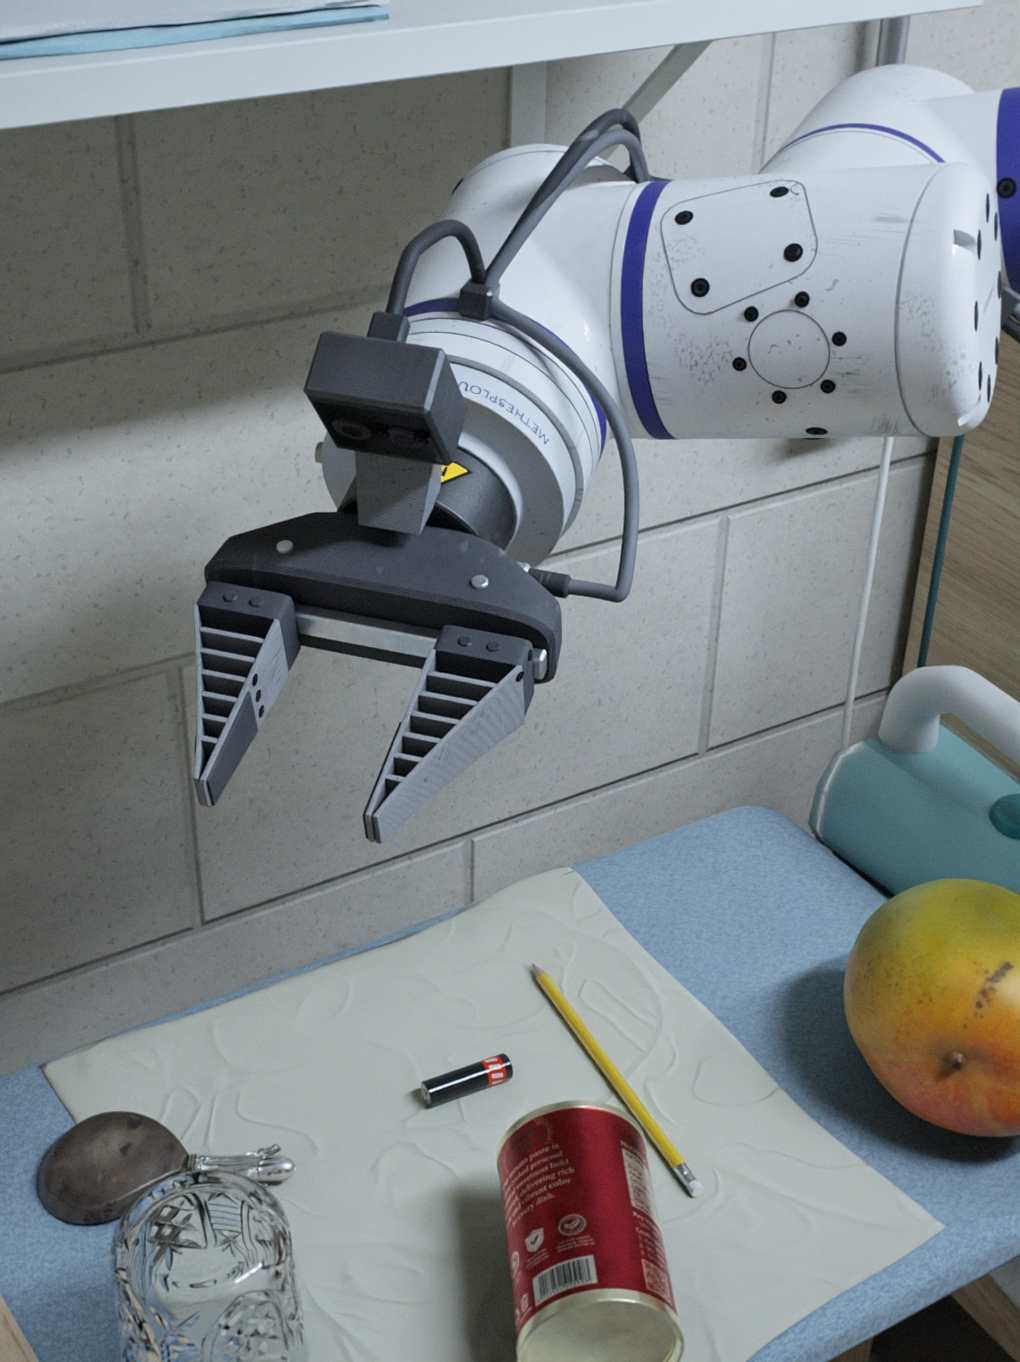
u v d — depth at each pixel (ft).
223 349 3.252
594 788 4.317
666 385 2.232
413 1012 3.341
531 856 4.313
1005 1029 2.888
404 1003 3.362
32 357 3.070
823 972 3.464
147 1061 3.220
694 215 2.197
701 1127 3.113
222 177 3.098
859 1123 3.133
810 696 4.580
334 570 2.013
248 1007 3.343
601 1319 2.555
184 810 3.697
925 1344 6.205
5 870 3.534
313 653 3.682
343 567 2.016
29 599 3.283
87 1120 3.044
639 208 2.234
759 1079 3.214
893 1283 2.849
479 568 2.008
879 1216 2.955
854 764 3.774
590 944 3.515
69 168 2.951
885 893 3.734
